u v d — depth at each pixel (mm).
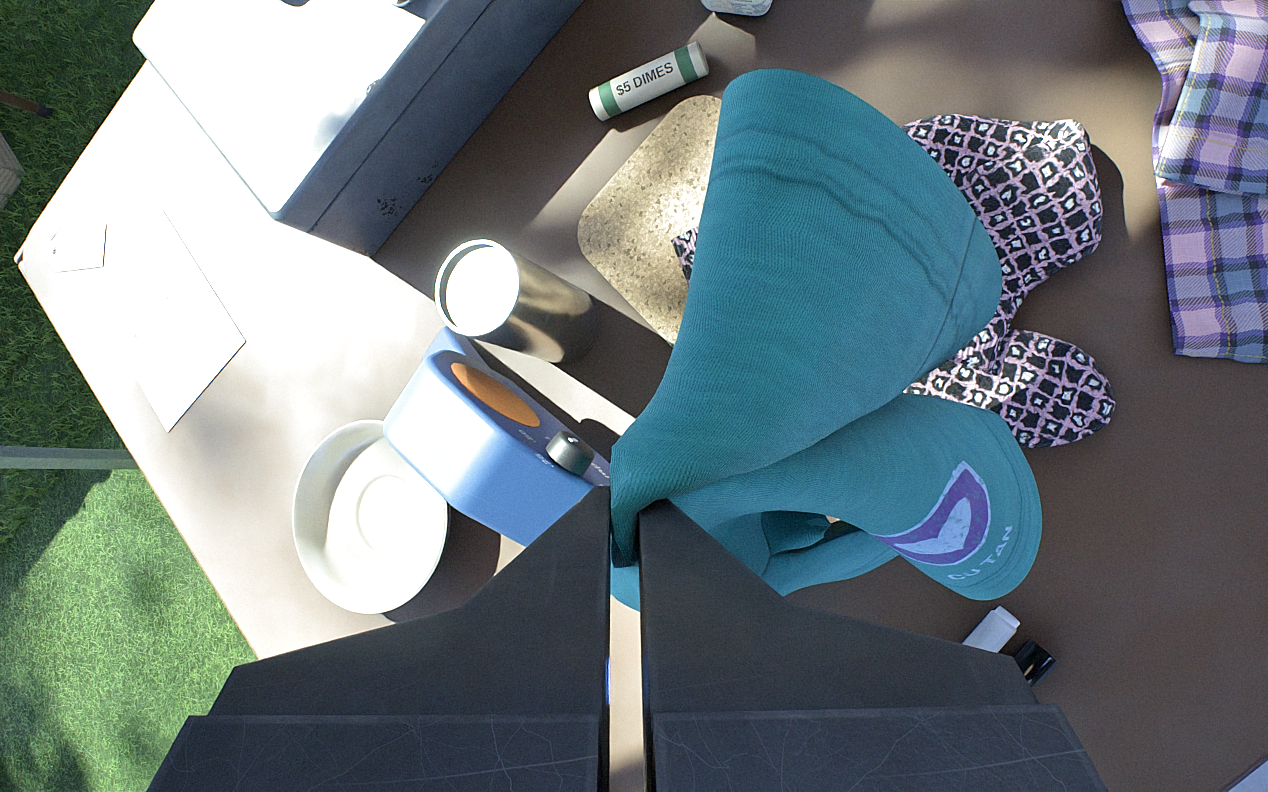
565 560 102
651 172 472
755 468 134
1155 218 381
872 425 202
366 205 498
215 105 482
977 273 200
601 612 89
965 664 78
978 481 242
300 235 565
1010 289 393
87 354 633
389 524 514
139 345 611
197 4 495
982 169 380
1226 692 357
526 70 510
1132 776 367
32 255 667
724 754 66
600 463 414
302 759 66
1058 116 400
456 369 388
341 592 501
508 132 511
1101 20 396
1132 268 383
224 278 587
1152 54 368
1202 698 360
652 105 478
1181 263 374
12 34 1837
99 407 1612
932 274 168
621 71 487
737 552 214
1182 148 368
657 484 118
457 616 88
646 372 466
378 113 451
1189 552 366
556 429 417
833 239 144
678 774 65
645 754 92
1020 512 270
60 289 651
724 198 146
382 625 516
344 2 452
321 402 546
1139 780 366
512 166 508
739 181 145
